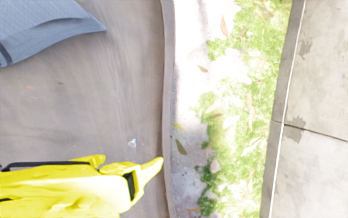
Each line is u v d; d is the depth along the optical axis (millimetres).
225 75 1010
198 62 863
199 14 770
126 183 137
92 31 181
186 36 767
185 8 726
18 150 183
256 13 960
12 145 180
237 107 1149
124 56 204
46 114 184
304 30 1042
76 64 185
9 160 182
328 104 969
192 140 1002
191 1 732
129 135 232
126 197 140
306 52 1050
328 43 919
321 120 1014
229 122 1139
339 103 916
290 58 1157
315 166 1080
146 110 239
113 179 128
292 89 1171
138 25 204
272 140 1364
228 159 1227
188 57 814
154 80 233
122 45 200
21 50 160
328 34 910
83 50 186
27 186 106
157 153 272
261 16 995
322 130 1015
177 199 1026
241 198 1405
